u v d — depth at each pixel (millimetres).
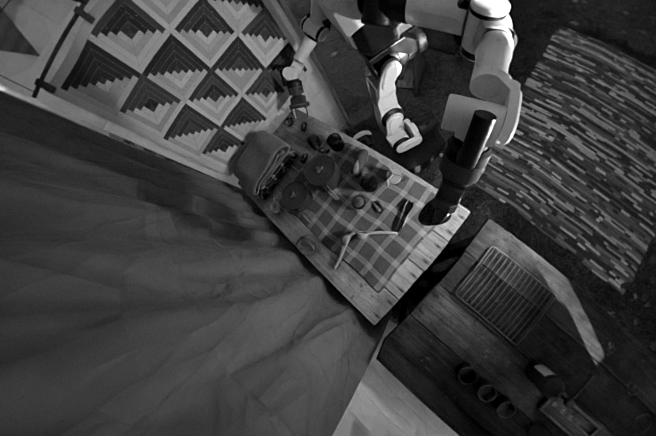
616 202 947
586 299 490
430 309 716
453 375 627
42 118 412
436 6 337
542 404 464
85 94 537
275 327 537
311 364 466
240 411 268
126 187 540
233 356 369
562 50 1225
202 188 946
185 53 715
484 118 248
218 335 373
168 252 454
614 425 330
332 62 2251
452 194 402
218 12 687
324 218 1043
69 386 139
